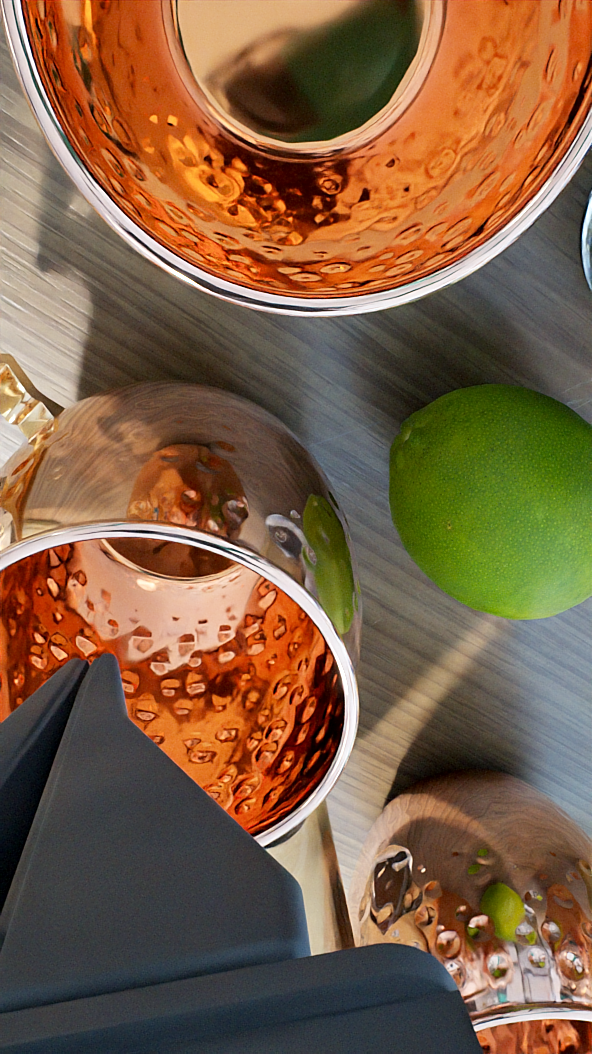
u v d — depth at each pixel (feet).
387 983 0.173
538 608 0.735
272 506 0.579
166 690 0.832
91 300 0.773
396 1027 0.165
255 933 0.192
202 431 0.610
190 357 0.801
